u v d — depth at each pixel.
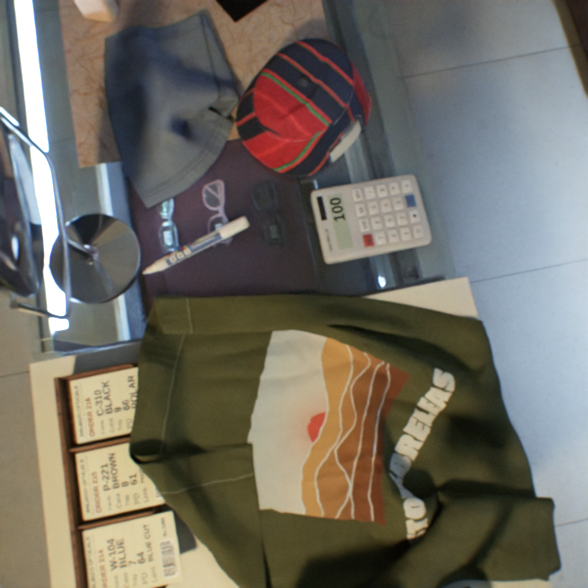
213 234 0.594
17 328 1.515
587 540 1.397
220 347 0.582
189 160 0.610
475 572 0.528
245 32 0.660
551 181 1.602
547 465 1.436
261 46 0.656
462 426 0.558
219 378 0.575
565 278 1.541
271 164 0.612
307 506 0.548
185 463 0.538
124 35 0.652
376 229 0.594
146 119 0.623
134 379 0.548
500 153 1.621
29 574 1.384
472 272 1.545
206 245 0.595
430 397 0.547
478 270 1.546
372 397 0.556
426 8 1.724
